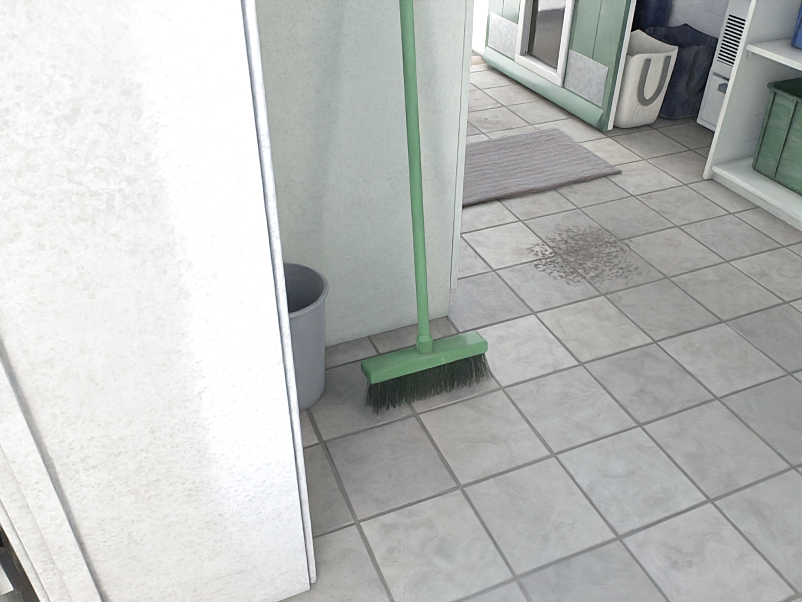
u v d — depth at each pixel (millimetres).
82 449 848
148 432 872
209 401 883
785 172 2211
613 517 1302
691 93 2725
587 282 1907
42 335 748
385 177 1493
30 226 681
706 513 1310
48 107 631
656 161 2500
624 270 1952
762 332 1736
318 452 1424
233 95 688
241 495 996
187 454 916
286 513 1055
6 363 749
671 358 1660
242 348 858
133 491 915
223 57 665
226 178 732
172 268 764
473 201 2240
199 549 1024
